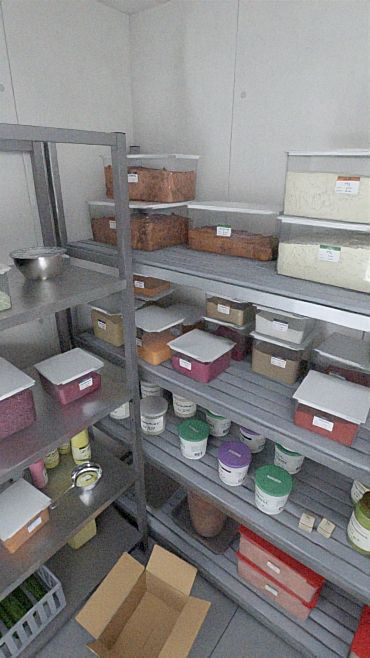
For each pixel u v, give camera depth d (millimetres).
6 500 1169
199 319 1391
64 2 1103
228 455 1275
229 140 1227
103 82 1300
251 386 1144
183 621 1233
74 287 979
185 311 1464
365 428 969
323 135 1037
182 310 1474
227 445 1322
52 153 1175
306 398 915
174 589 1361
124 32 1308
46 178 1232
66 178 1294
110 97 1343
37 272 1001
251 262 1055
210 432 1538
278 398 1085
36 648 1194
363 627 1149
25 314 821
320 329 1254
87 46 1209
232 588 1406
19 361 1350
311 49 977
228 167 1265
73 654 1284
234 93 1159
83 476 1393
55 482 1366
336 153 744
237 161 1236
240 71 1122
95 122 1323
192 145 1326
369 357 1017
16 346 1322
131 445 1493
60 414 1113
